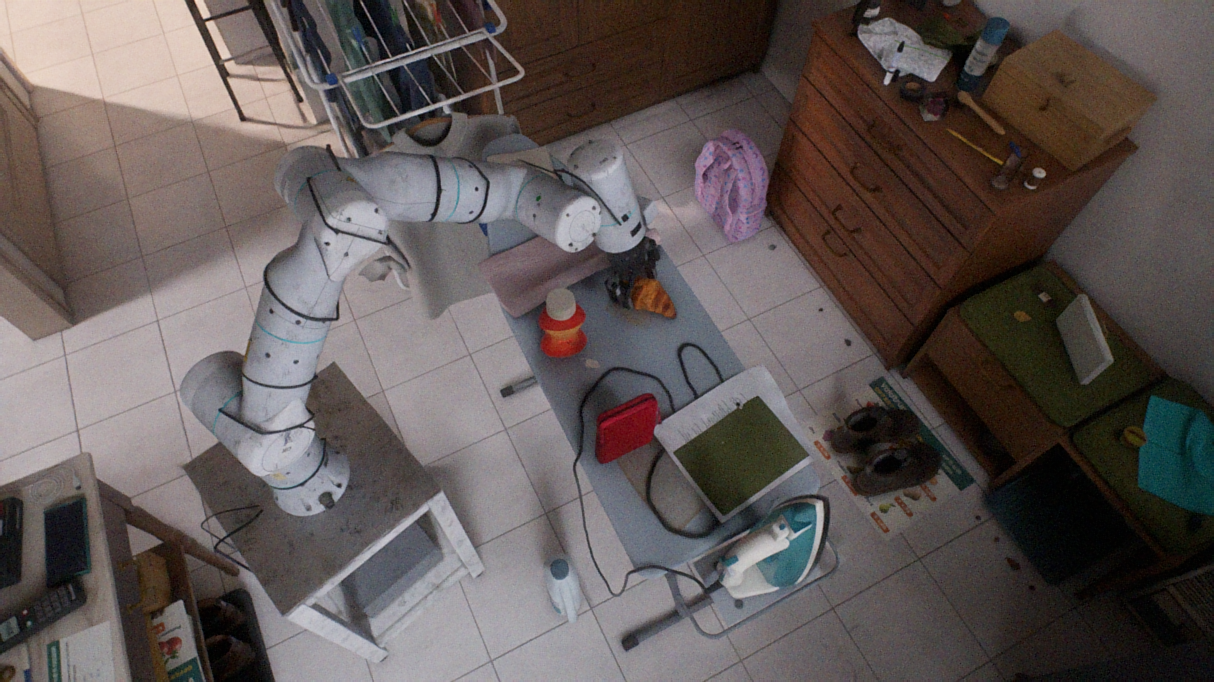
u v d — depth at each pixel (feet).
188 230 9.168
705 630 6.850
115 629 4.389
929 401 7.995
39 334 8.348
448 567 6.654
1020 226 6.327
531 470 7.619
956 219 6.261
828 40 6.761
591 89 9.215
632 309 5.007
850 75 6.730
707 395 4.753
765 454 4.545
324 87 6.079
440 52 6.316
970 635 6.823
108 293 8.709
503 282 5.171
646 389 4.802
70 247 9.043
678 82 9.839
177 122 10.084
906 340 7.548
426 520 6.865
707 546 4.307
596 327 5.035
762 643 6.793
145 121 10.095
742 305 8.607
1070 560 7.096
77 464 4.898
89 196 9.442
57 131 10.006
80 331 8.454
